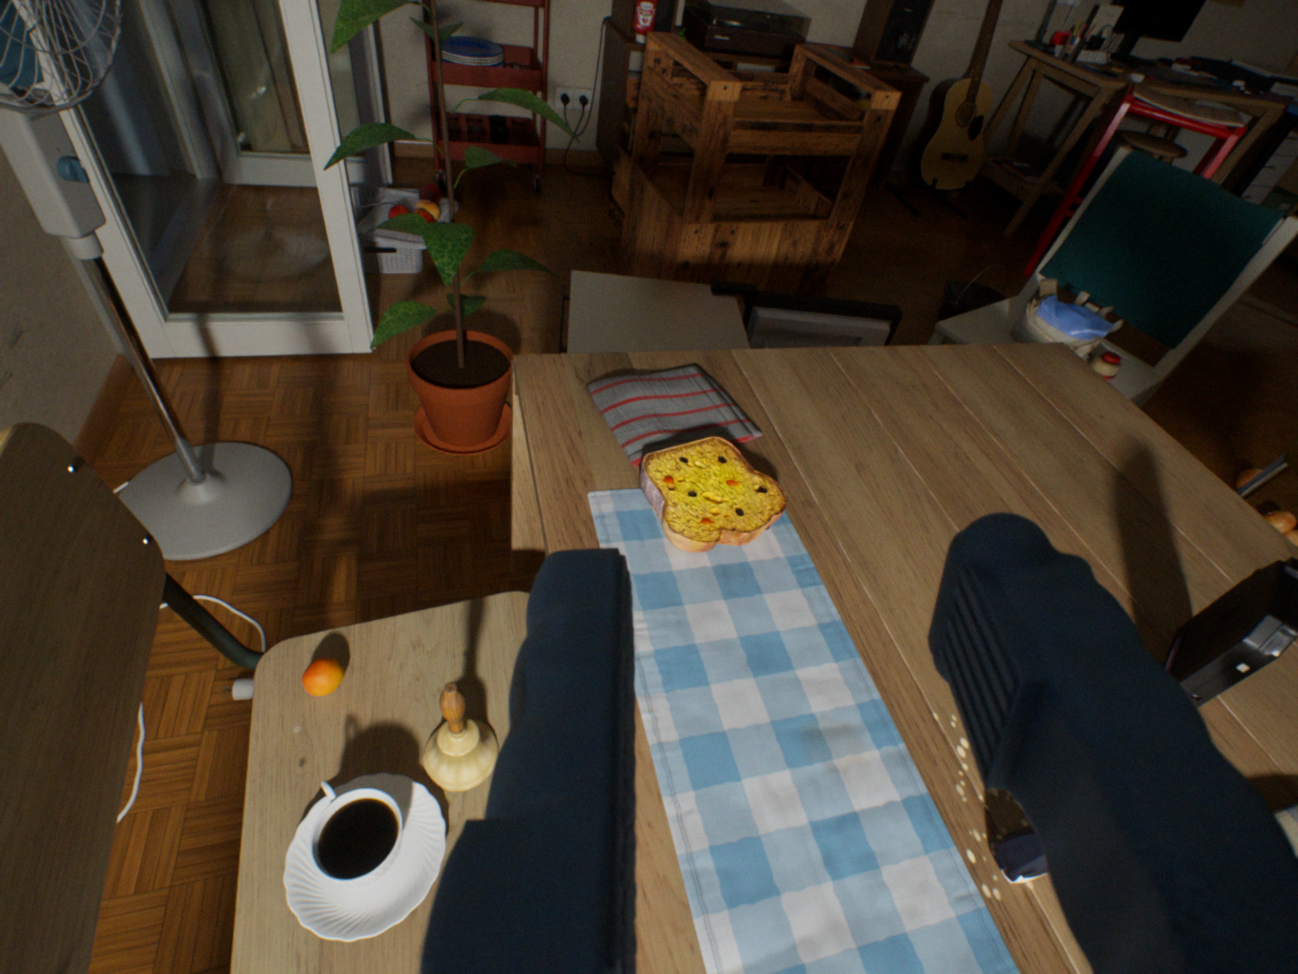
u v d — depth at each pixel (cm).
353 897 62.9
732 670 53.0
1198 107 261.3
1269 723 57.1
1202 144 370.6
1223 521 76.2
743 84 208.4
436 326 207.6
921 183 338.3
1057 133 371.3
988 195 376.9
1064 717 10.7
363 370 187.5
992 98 318.4
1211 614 58.1
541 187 285.6
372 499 155.1
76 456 54.8
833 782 47.8
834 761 48.9
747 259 203.6
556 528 60.8
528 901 7.9
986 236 331.9
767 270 209.5
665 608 56.3
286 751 71.7
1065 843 10.5
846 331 159.6
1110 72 296.7
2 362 124.0
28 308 133.0
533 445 68.1
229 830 103.9
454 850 8.6
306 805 68.3
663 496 62.0
